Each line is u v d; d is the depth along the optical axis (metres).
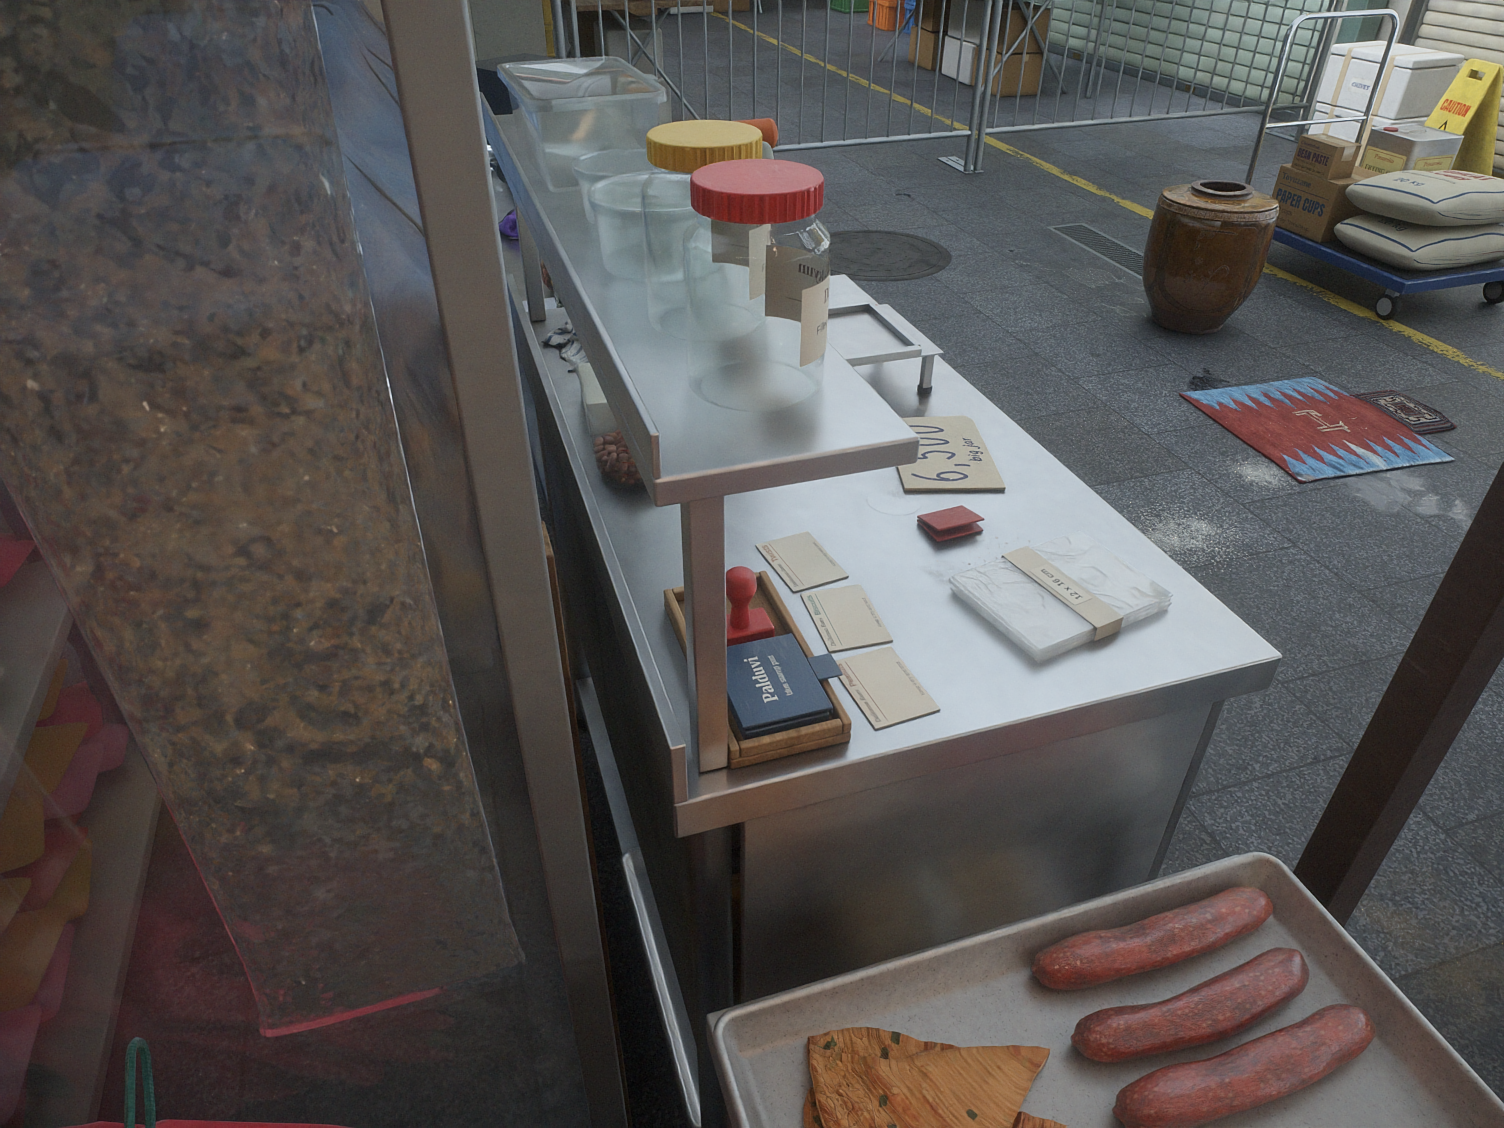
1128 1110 0.720
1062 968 0.806
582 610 1.443
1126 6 7.457
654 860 1.112
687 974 1.005
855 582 0.953
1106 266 4.123
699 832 0.759
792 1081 0.763
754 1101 0.749
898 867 0.875
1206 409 3.057
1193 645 0.876
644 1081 1.408
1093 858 0.969
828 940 0.907
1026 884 0.958
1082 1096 0.753
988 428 1.204
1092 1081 0.762
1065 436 2.940
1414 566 2.404
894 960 0.805
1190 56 6.945
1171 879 0.867
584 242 0.913
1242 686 0.872
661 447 0.601
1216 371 3.298
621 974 1.542
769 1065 0.773
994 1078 0.746
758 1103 0.749
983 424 1.212
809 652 0.838
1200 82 6.899
